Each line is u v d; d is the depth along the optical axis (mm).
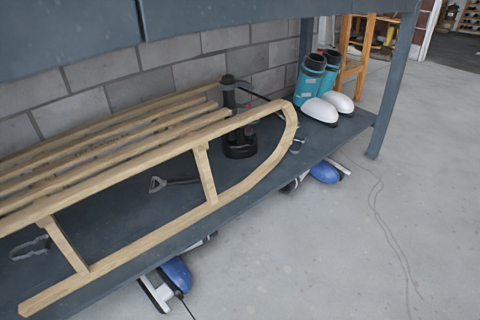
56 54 232
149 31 286
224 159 883
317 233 868
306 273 746
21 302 468
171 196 746
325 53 1020
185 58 951
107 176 473
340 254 791
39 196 446
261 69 1234
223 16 340
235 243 853
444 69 2459
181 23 307
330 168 1035
